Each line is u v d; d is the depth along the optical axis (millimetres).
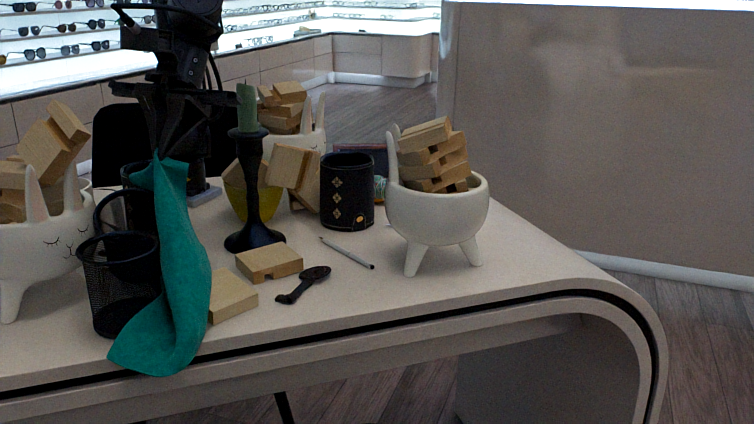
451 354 1020
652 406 1030
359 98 5863
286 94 1064
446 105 2487
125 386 681
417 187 831
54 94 3248
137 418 860
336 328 751
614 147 2313
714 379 1862
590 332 1091
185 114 768
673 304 2283
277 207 1089
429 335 806
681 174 2264
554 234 2510
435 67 6674
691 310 2244
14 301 721
